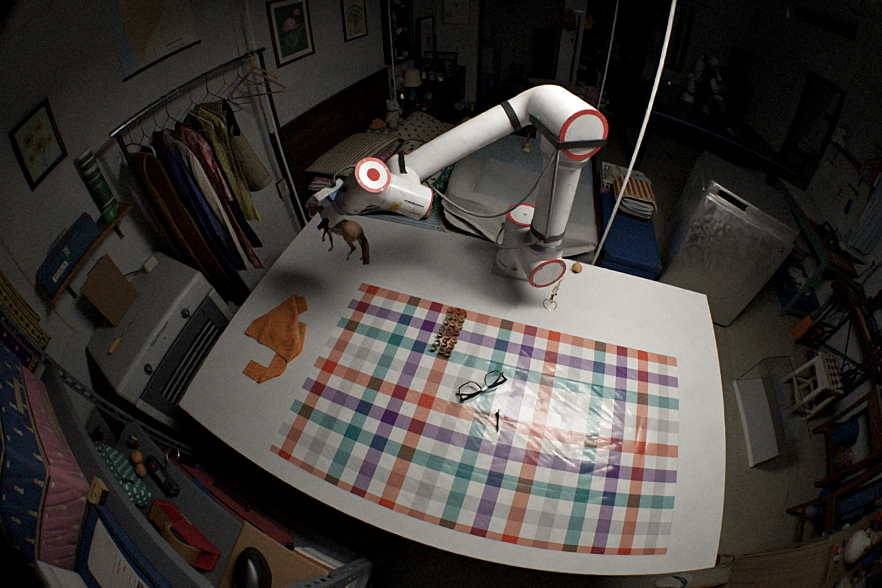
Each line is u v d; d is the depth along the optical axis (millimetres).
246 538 445
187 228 1018
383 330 968
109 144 697
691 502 577
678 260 1817
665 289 1077
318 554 677
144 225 993
